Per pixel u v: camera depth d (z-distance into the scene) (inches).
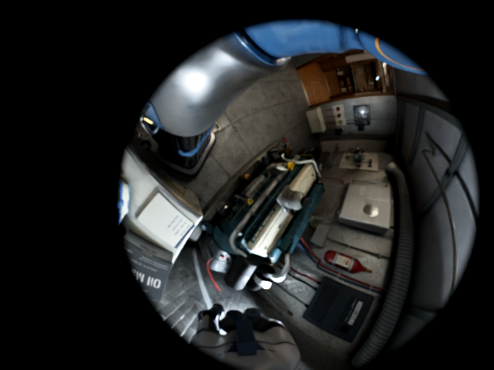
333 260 29.89
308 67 65.98
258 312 3.51
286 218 33.34
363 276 26.45
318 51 2.12
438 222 14.69
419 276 15.19
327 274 31.45
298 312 25.17
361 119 68.30
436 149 15.84
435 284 8.30
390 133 63.46
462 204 7.05
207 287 18.63
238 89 3.77
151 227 6.96
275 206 31.12
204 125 5.27
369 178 51.52
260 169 58.43
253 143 51.05
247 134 46.68
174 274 12.90
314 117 80.91
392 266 24.05
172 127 3.49
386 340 7.69
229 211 27.59
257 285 25.22
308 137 92.80
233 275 19.98
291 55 2.51
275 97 52.23
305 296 28.55
